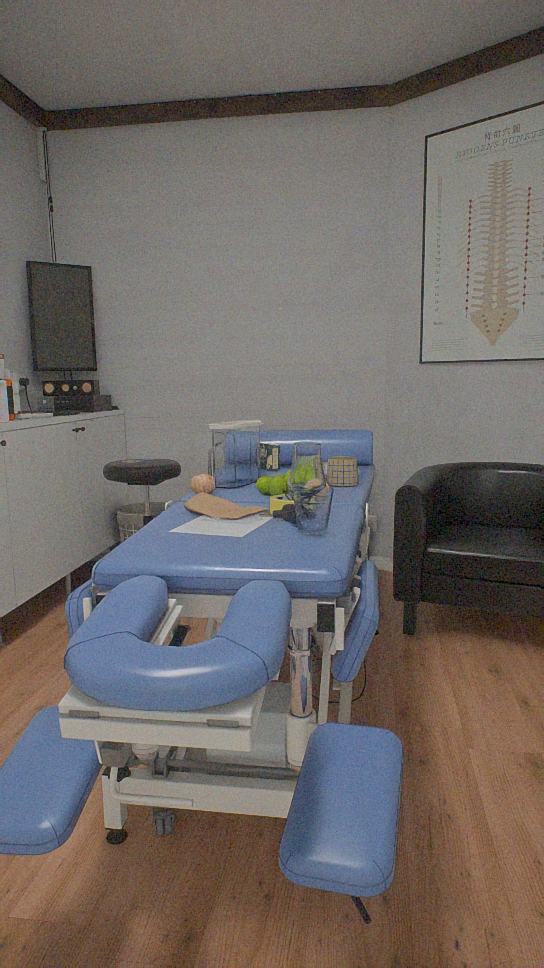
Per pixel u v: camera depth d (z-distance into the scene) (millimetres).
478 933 1190
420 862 1366
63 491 2840
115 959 1145
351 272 3258
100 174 3362
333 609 1068
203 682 783
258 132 3215
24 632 2645
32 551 2583
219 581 1098
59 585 3250
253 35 2612
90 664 819
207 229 3328
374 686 2146
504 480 2776
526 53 2619
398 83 3021
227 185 3278
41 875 1342
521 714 1958
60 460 2809
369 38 2645
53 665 2335
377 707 2010
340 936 1187
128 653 830
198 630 2644
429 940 1176
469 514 2819
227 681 790
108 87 3059
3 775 998
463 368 3019
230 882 1317
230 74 2943
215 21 2506
